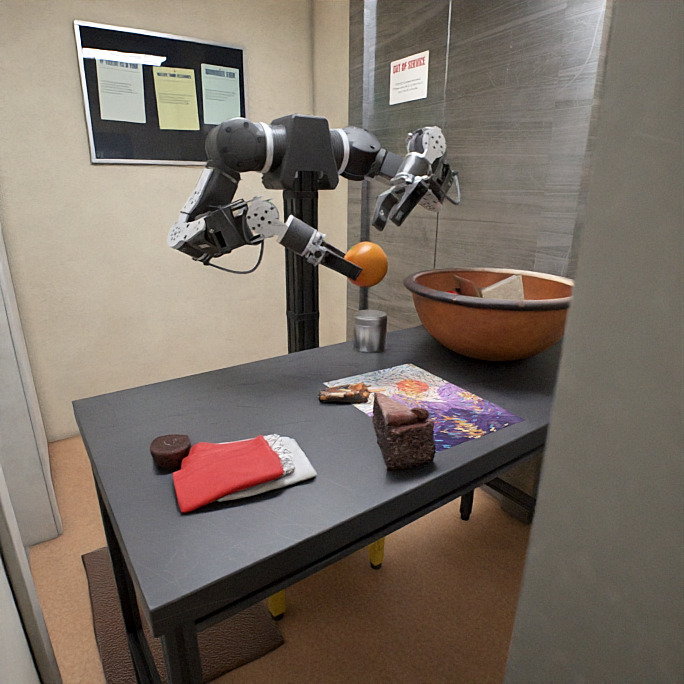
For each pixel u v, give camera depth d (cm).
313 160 102.6
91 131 184.0
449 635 119.3
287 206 109.0
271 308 251.8
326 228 242.8
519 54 134.5
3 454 135.9
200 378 91.1
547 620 37.8
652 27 24.7
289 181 100.9
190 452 62.9
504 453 68.9
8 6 160.9
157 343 223.3
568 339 32.2
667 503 28.4
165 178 205.5
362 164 111.3
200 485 55.6
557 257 132.9
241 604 48.1
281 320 257.2
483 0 141.0
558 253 132.5
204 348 237.0
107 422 73.7
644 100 25.7
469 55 148.9
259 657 113.2
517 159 141.2
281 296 253.2
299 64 224.1
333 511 54.0
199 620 46.0
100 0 175.1
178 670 45.6
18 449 137.8
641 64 25.5
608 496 31.6
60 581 134.1
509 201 146.2
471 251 162.5
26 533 145.4
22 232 181.9
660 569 29.4
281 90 222.8
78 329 202.6
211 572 45.1
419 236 182.9
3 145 171.2
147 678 86.3
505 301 83.7
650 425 28.5
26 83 169.9
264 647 115.1
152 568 45.5
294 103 228.1
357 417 76.2
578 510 33.8
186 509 53.0
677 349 26.6
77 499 170.2
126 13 180.8
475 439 69.7
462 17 148.4
